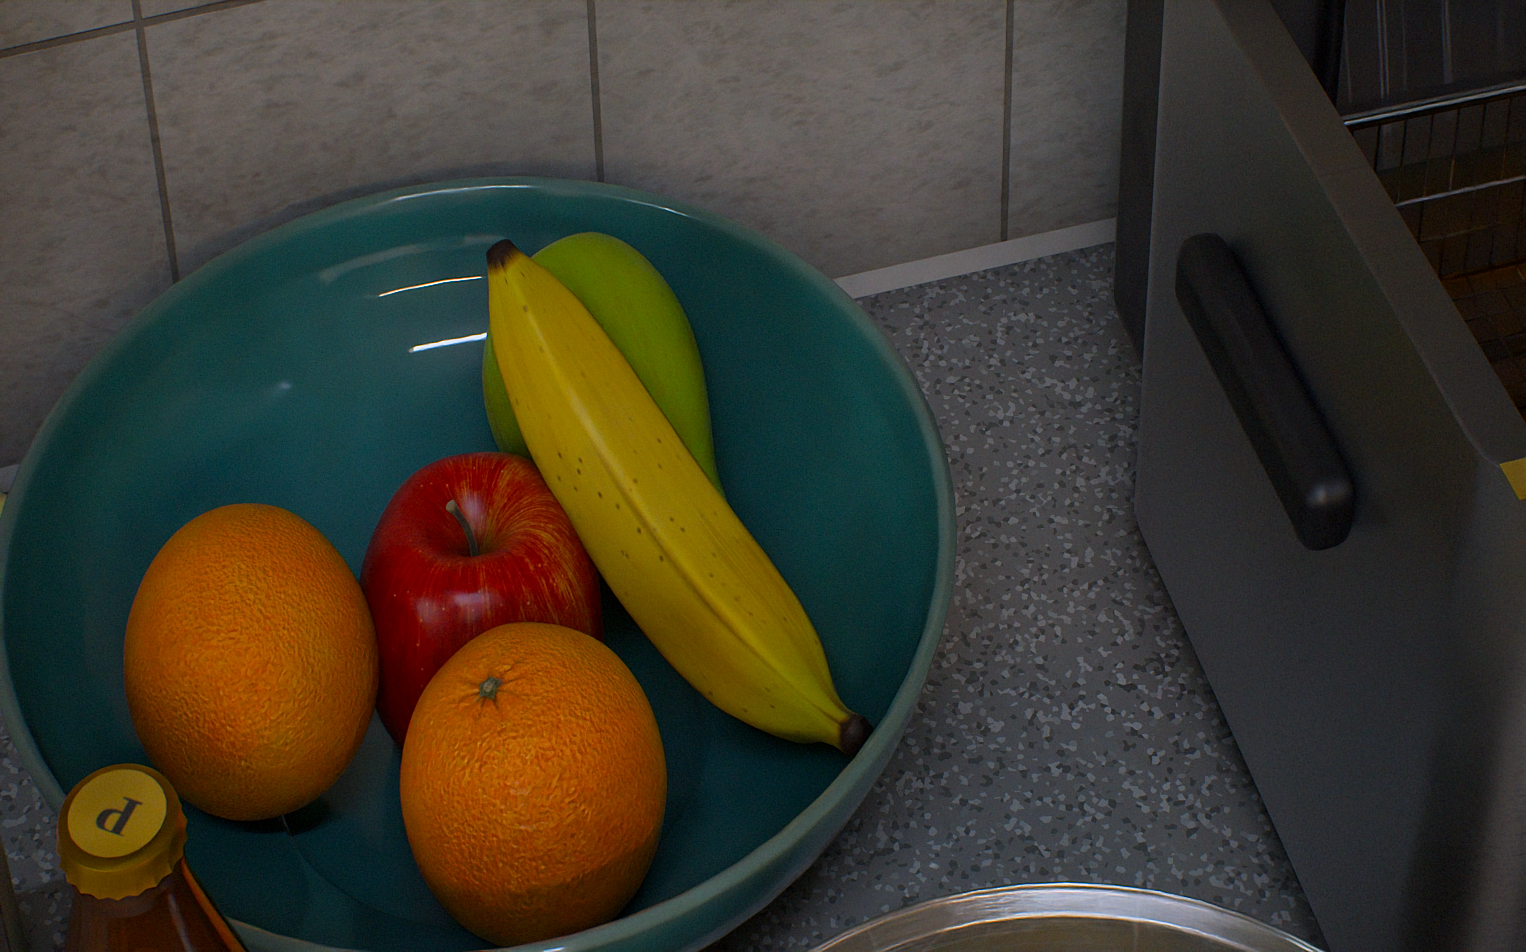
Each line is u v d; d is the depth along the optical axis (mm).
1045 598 944
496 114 972
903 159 1028
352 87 951
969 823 881
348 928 830
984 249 1058
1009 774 894
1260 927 701
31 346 968
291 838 871
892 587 869
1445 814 733
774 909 860
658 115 990
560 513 859
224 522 831
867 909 859
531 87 970
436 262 960
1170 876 865
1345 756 787
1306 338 770
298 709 816
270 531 829
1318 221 749
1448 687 714
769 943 851
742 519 926
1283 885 861
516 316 853
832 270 1045
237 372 938
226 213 962
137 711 827
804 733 819
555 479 860
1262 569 831
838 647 878
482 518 867
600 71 974
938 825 880
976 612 941
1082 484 980
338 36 939
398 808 878
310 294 949
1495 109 899
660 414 864
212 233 965
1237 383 782
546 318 853
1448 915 748
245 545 822
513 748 780
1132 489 978
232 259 932
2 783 899
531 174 988
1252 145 787
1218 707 910
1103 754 898
